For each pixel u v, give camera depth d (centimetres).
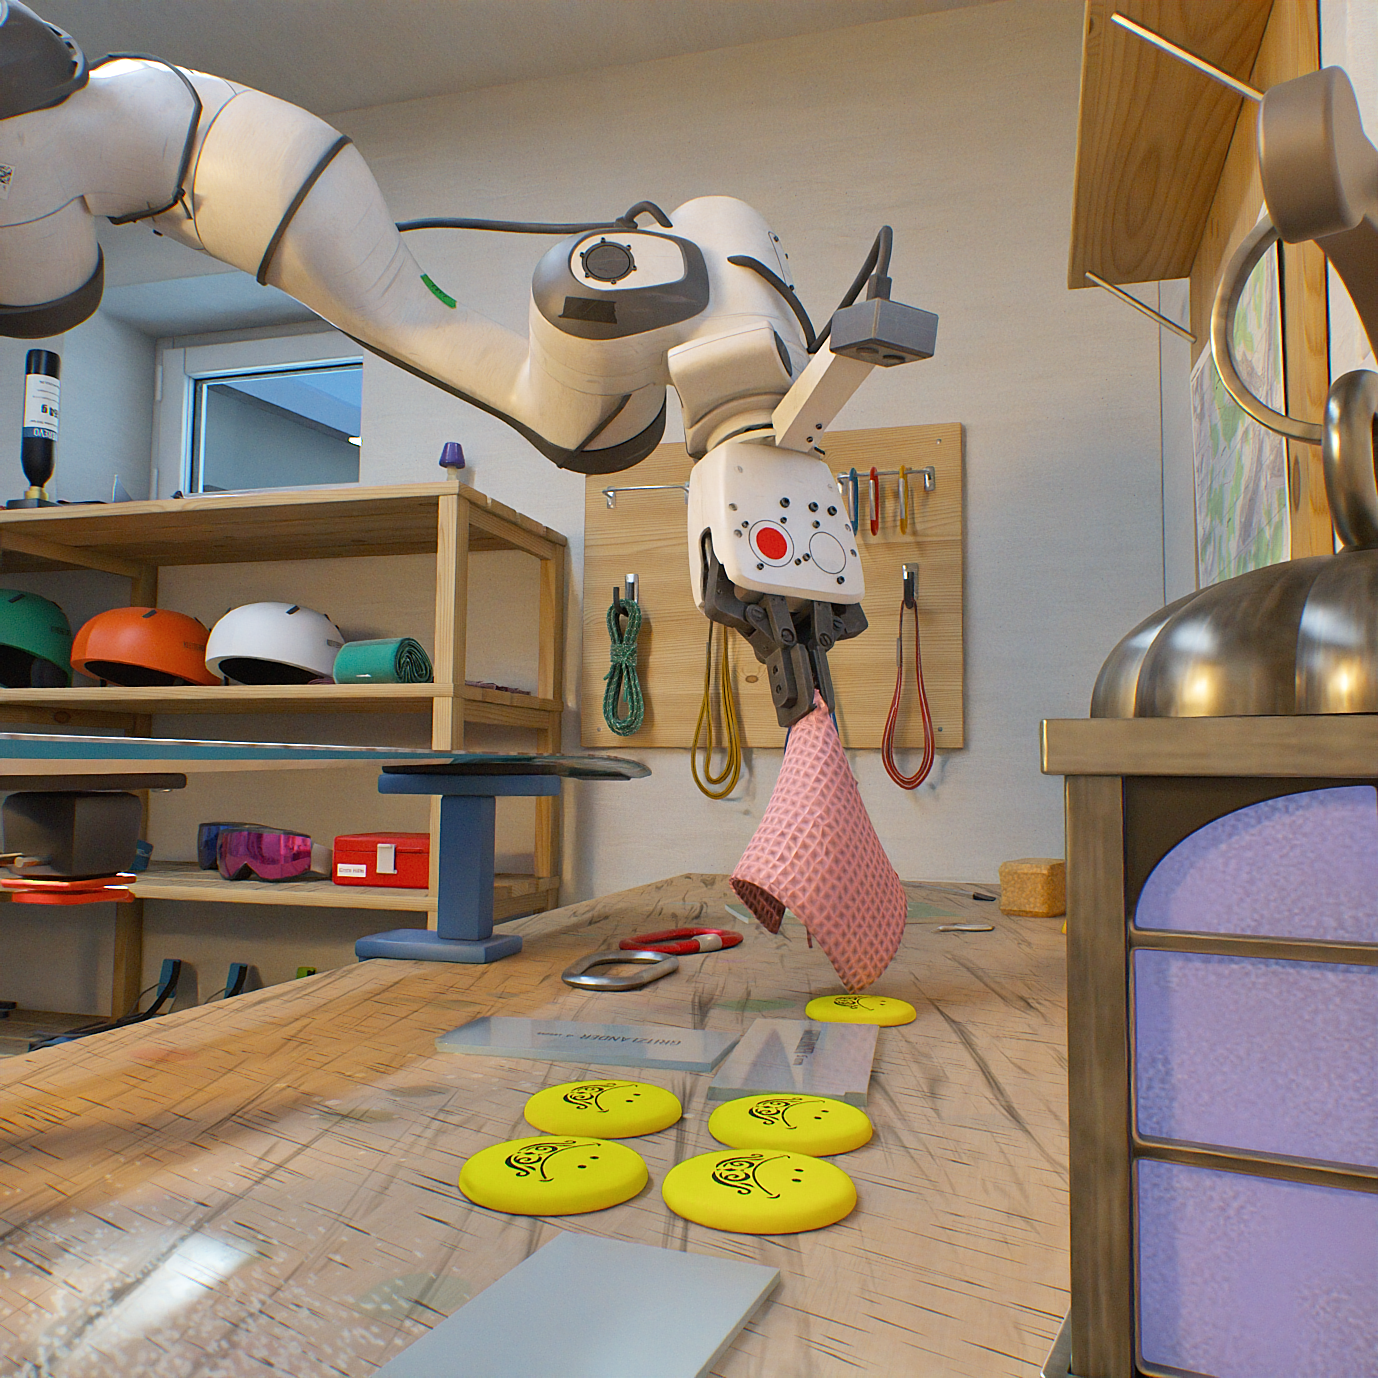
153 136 72.5
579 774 104.2
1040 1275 29.3
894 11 194.1
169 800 224.9
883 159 194.8
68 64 69.3
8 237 71.7
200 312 250.5
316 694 170.7
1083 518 181.8
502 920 204.0
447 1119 41.9
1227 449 109.5
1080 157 109.1
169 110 72.5
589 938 88.4
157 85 73.1
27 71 66.6
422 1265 29.5
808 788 63.2
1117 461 181.0
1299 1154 11.4
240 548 209.7
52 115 69.6
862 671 187.7
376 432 218.1
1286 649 11.8
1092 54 93.6
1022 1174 36.7
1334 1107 11.3
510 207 213.7
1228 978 11.8
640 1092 42.9
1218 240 114.0
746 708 192.6
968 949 84.9
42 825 45.6
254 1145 38.8
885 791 187.2
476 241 215.1
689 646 196.1
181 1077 47.2
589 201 209.3
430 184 218.7
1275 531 88.3
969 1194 34.9
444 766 79.1
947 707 183.6
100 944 227.0
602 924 96.7
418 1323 26.4
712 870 194.2
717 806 194.7
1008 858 181.2
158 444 260.4
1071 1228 12.0
